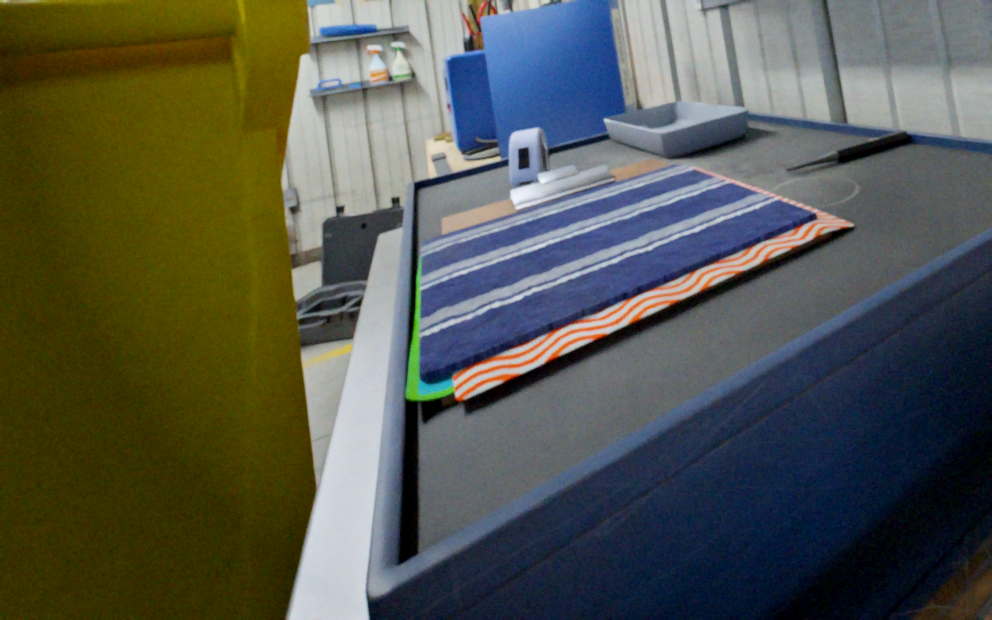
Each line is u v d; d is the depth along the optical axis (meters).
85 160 0.649
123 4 0.609
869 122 0.600
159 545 0.652
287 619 0.183
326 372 2.040
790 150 0.567
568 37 0.955
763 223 0.355
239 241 0.744
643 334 0.263
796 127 0.674
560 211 0.453
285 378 0.746
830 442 0.218
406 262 0.390
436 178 0.687
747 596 0.192
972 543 0.191
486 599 0.153
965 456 0.254
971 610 0.172
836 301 0.264
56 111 0.637
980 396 0.265
